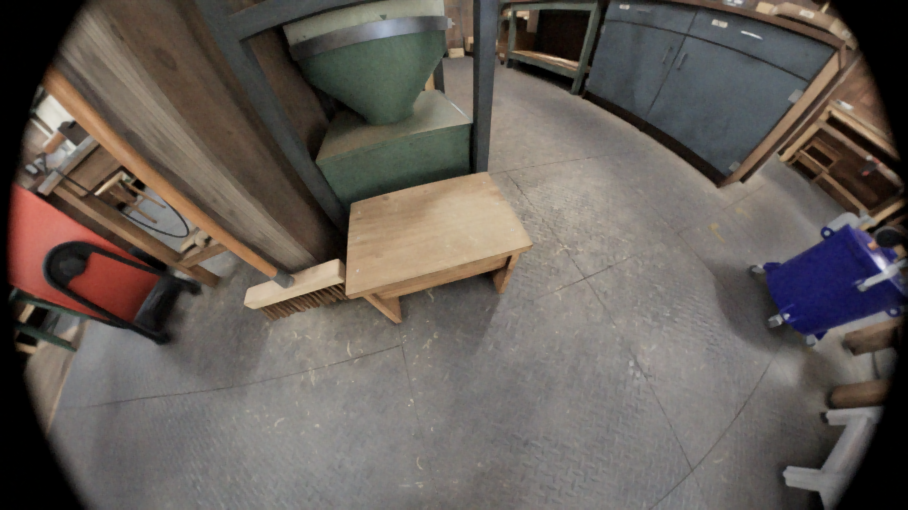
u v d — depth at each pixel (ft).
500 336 1.663
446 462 1.158
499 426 1.282
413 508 0.979
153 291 1.837
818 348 1.006
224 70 0.668
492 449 1.195
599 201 2.553
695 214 2.390
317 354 1.603
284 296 1.264
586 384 1.388
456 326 1.730
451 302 1.857
